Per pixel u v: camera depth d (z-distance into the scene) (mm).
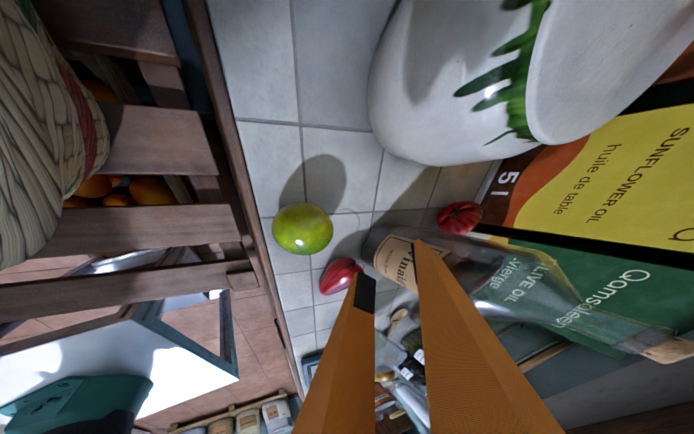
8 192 57
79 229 195
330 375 76
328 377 77
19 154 54
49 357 330
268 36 145
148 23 135
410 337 615
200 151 187
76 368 363
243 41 143
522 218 299
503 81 111
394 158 238
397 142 187
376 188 256
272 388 2355
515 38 97
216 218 231
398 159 241
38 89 54
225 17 134
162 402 533
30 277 815
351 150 216
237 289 293
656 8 89
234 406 2240
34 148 55
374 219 288
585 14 87
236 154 184
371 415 76
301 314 378
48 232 68
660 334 119
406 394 883
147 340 377
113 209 193
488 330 57
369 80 176
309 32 151
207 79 158
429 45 119
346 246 304
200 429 2121
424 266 72
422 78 131
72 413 333
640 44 100
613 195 222
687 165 182
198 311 1224
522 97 110
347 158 220
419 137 165
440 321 54
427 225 335
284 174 209
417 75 132
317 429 65
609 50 99
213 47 140
